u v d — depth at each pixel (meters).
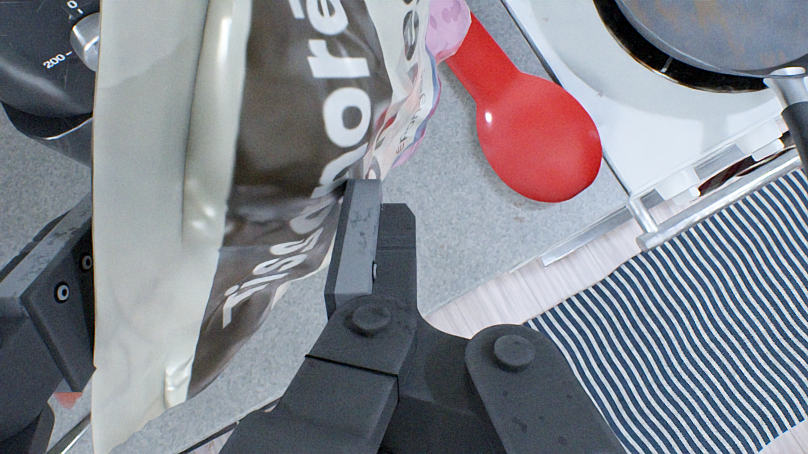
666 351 1.322
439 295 0.468
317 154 0.093
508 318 1.353
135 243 0.091
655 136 0.488
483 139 0.486
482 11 0.523
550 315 1.341
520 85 0.491
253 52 0.083
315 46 0.092
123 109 0.078
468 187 0.487
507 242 0.476
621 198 0.482
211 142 0.087
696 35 0.486
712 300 1.344
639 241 0.637
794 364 1.308
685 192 0.540
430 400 0.069
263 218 0.099
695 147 0.485
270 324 0.467
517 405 0.062
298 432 0.054
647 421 1.290
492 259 0.473
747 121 0.489
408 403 0.070
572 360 1.322
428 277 0.471
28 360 0.083
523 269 1.377
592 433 0.059
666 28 0.488
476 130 0.498
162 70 0.079
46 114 0.318
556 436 0.058
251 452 0.052
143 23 0.072
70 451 0.449
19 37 0.250
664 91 0.497
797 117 0.416
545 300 1.360
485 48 0.502
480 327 1.350
